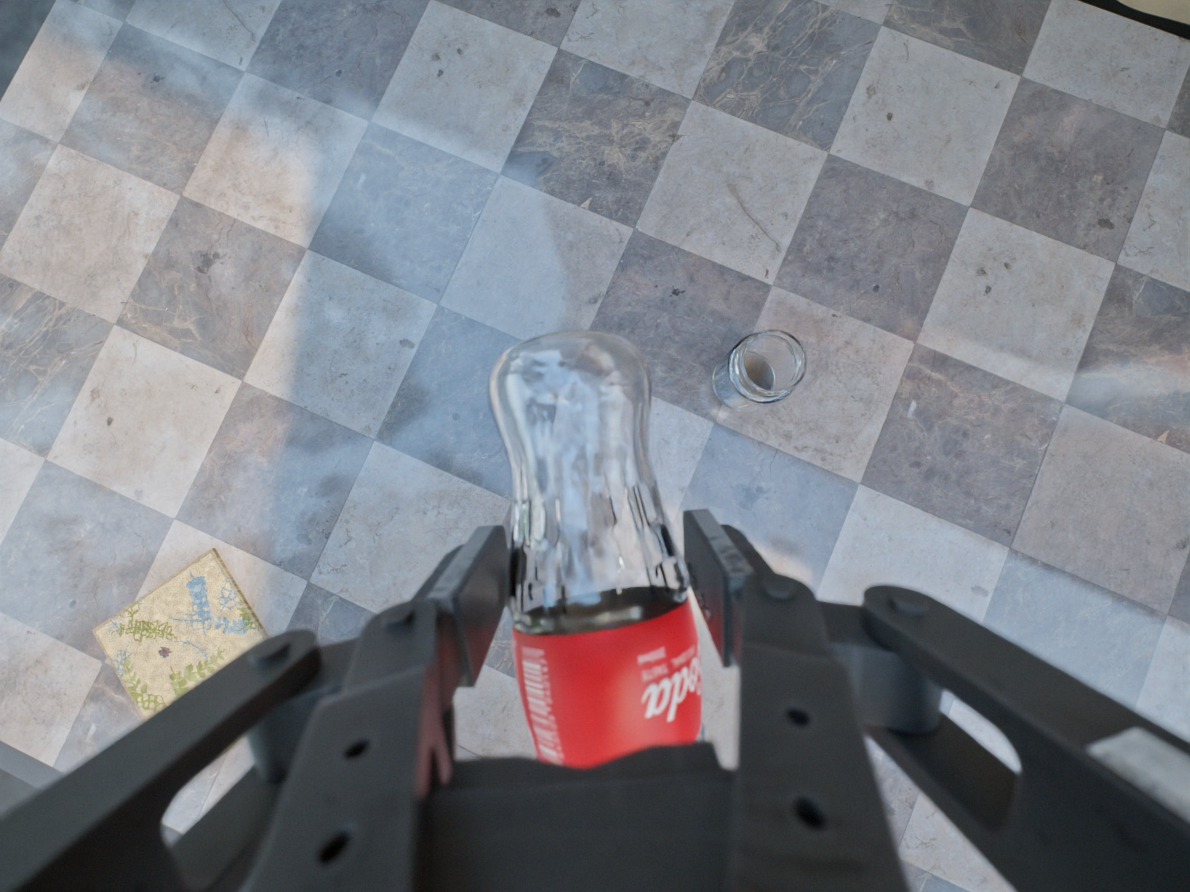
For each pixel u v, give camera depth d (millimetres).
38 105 477
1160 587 414
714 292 444
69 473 446
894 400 432
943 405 431
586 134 460
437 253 454
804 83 459
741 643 50
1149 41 453
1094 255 438
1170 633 410
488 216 456
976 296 438
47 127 475
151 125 472
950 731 61
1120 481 422
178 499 442
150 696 424
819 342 438
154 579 436
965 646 53
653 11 468
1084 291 436
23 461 448
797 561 423
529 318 447
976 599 417
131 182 468
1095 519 420
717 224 450
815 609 62
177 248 461
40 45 482
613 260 449
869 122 454
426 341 448
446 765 54
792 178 451
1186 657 409
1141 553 416
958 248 442
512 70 467
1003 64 455
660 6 469
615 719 83
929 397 432
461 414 441
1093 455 424
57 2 486
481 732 418
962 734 60
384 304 452
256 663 60
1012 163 447
